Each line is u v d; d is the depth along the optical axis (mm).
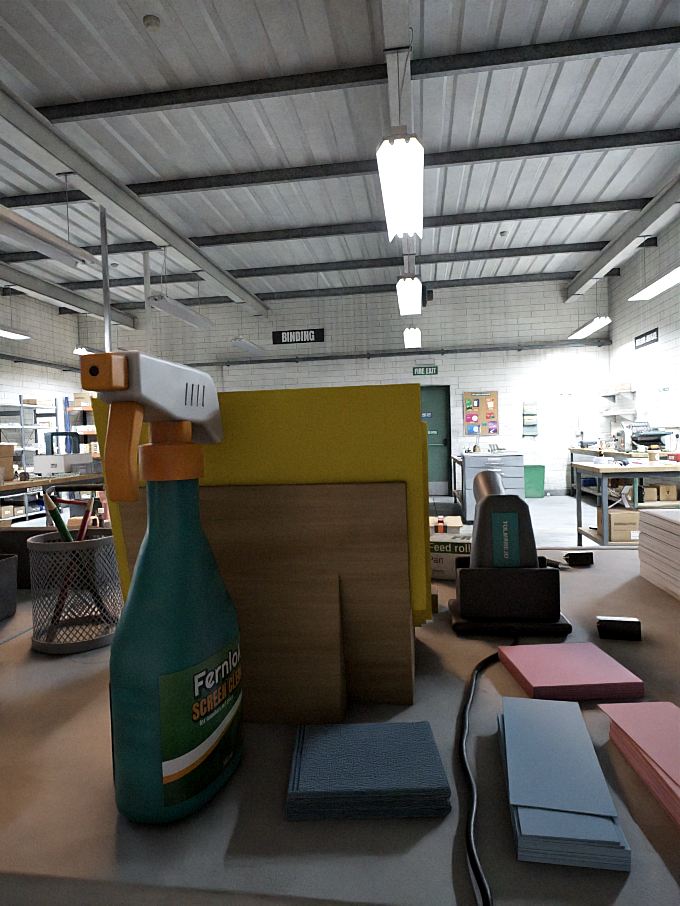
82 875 245
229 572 384
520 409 10384
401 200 3939
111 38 3741
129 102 4364
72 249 4589
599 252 8168
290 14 3620
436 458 10792
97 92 4311
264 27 3703
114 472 264
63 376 11047
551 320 10255
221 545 380
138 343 11396
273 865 247
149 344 7920
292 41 3825
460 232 7583
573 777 282
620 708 350
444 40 3864
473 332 10457
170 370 287
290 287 10073
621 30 3823
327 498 362
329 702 366
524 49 3942
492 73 4237
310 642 372
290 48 3894
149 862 252
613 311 9863
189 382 304
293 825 273
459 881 235
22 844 266
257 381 11070
